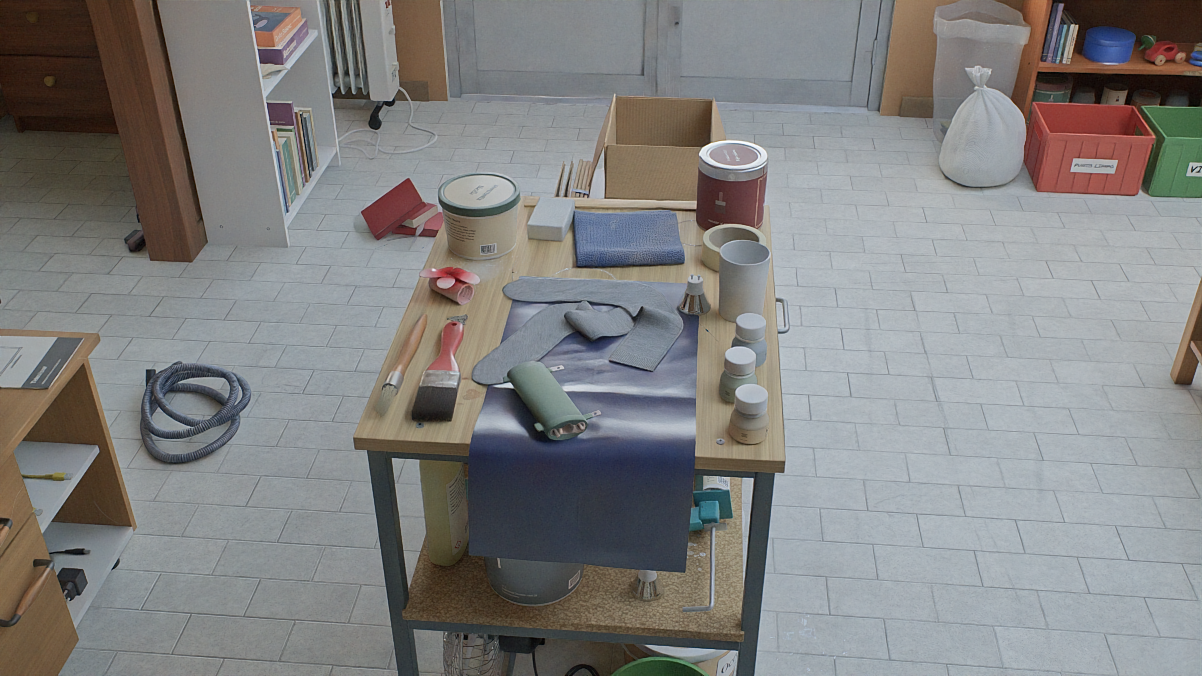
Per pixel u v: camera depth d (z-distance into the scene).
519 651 1.951
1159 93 4.036
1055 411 2.769
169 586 2.309
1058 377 2.882
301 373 2.903
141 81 3.059
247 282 3.263
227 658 2.159
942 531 2.433
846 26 4.094
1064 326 3.070
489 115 4.219
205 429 2.642
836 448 2.657
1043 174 3.665
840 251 3.399
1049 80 3.914
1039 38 3.712
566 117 4.203
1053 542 2.406
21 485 1.907
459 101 4.325
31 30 3.864
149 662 2.153
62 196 3.697
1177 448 2.655
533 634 1.685
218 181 3.324
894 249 3.408
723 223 1.906
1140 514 2.475
